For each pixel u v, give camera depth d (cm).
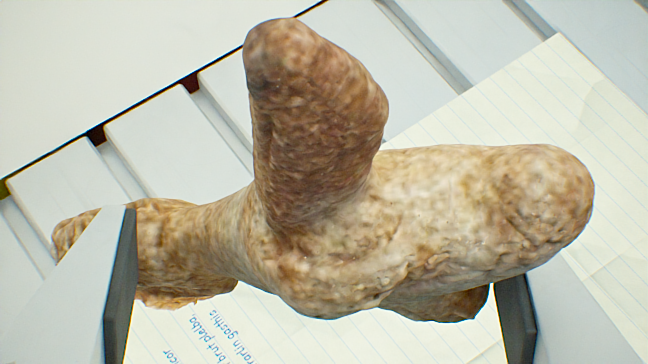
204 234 24.3
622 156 60.9
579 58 63.8
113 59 60.2
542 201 20.9
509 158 21.2
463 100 62.8
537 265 22.0
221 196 60.7
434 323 57.0
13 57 56.4
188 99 63.5
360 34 65.1
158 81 63.2
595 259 58.2
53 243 26.5
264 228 22.0
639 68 63.4
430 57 65.7
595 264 58.1
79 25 57.3
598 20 65.0
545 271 23.2
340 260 21.4
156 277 25.5
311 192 20.2
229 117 63.1
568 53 64.0
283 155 19.2
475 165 21.5
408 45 64.7
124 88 62.1
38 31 56.1
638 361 21.2
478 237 21.4
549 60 63.8
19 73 57.3
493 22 65.2
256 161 20.1
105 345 22.0
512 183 21.0
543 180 20.9
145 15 59.4
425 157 21.8
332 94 18.1
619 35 64.5
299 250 21.7
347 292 21.4
